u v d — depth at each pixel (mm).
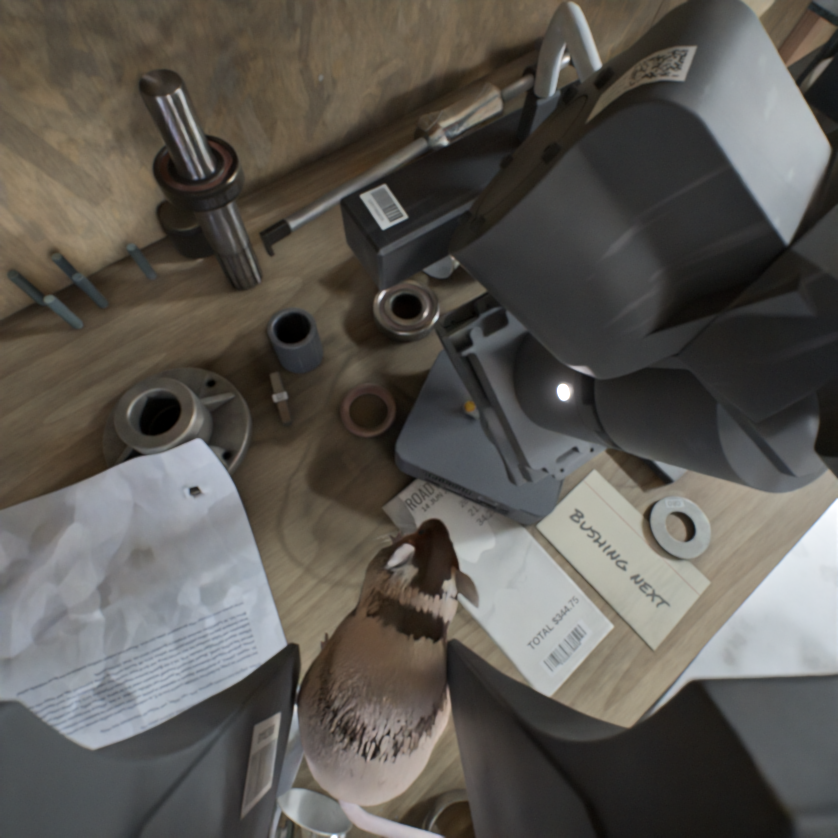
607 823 52
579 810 57
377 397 417
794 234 86
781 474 127
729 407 115
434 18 471
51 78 319
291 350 382
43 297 425
